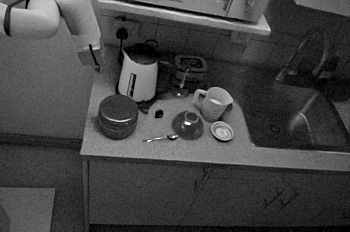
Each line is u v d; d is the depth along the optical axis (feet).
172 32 4.558
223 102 4.037
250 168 3.797
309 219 5.826
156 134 3.713
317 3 3.152
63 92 5.408
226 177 4.221
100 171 3.864
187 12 3.048
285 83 5.029
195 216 5.279
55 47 4.648
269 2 4.292
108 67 4.316
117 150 3.434
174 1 2.898
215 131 3.930
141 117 3.839
